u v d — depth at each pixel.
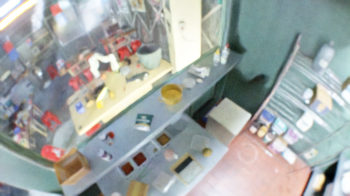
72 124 2.647
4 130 2.762
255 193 1.524
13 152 0.439
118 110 2.382
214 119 1.390
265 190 1.510
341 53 0.554
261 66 1.533
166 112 1.031
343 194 0.484
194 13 1.399
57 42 3.554
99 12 3.969
